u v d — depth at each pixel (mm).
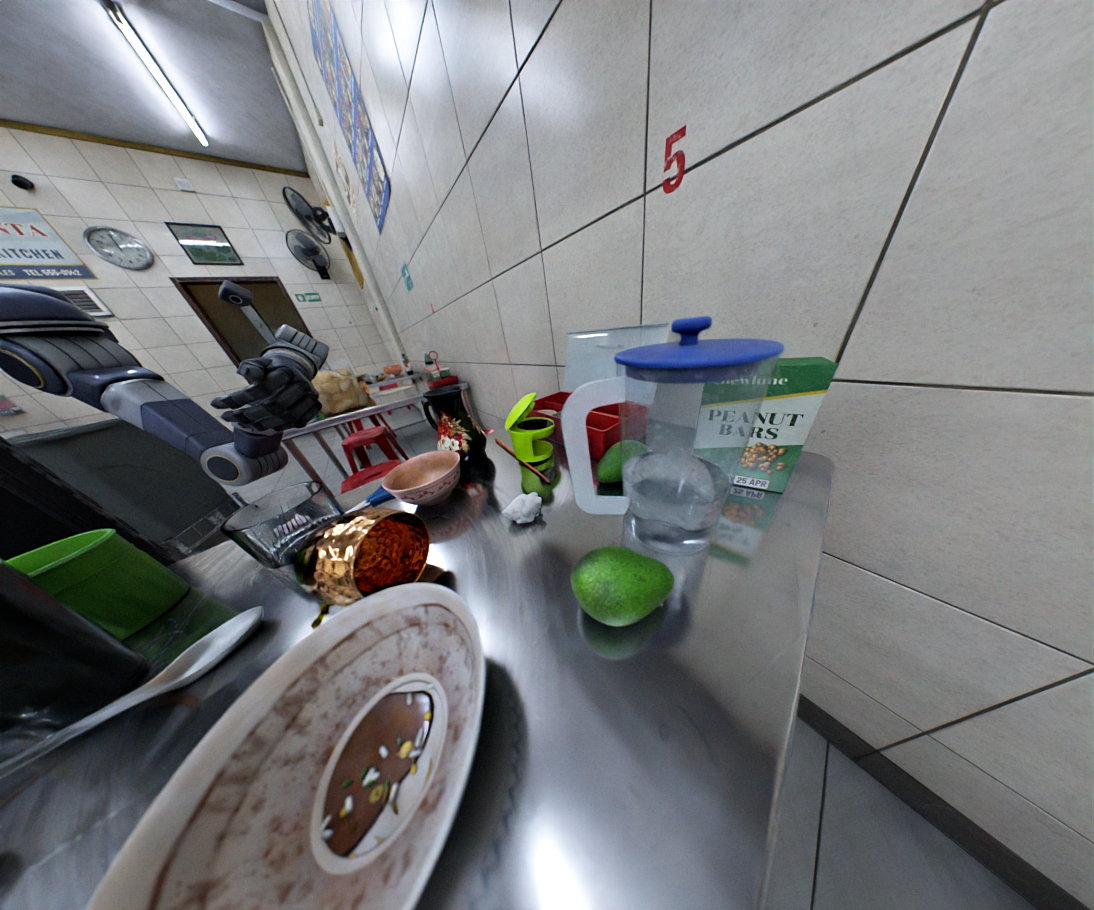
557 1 363
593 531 273
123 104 1902
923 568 314
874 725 443
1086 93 159
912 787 434
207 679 186
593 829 110
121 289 2388
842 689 463
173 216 2457
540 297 670
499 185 614
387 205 1283
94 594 209
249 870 100
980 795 361
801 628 166
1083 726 264
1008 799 338
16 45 1486
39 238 2069
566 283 582
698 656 161
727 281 352
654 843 104
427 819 108
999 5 167
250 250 2842
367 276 2302
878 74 209
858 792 471
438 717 146
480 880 102
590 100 386
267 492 2050
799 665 150
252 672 187
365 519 207
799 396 234
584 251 510
